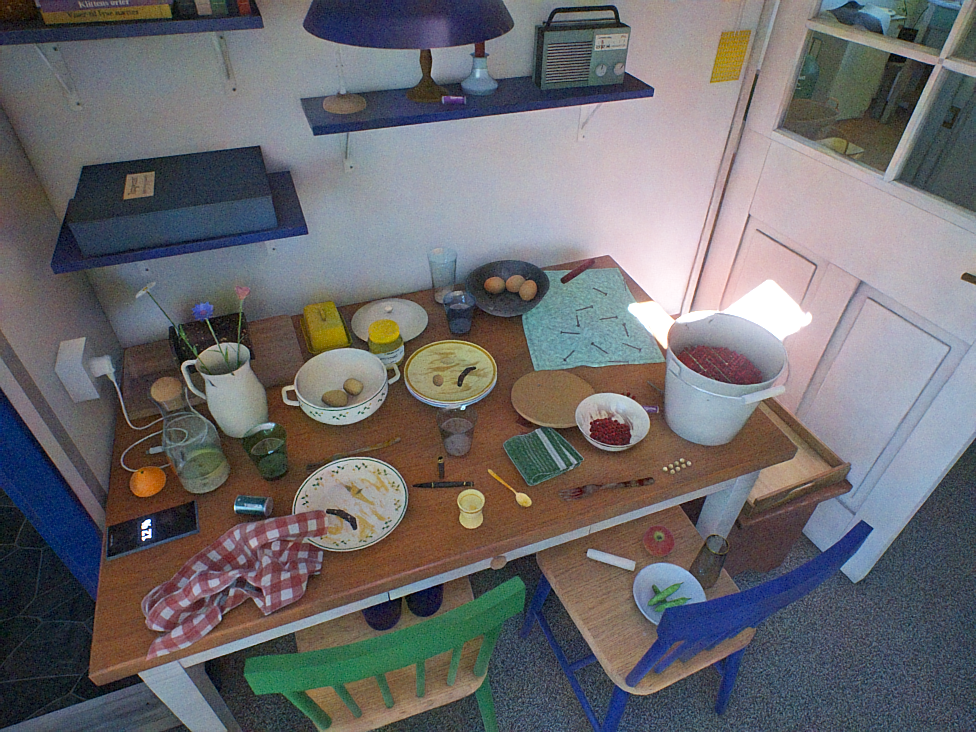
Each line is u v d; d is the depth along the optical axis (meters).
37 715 1.558
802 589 0.964
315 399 1.338
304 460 1.230
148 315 1.477
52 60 1.107
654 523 1.486
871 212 1.483
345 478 1.189
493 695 1.613
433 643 0.888
